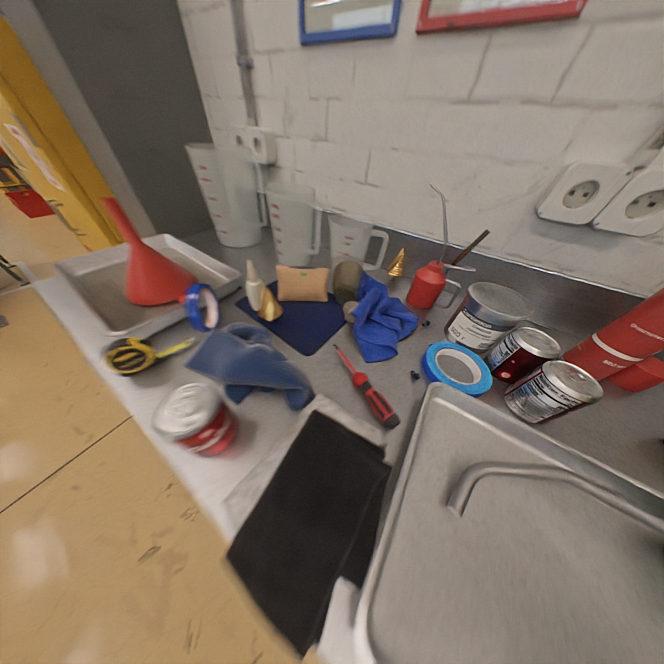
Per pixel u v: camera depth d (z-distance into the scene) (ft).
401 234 1.816
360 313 1.334
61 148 2.132
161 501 2.875
